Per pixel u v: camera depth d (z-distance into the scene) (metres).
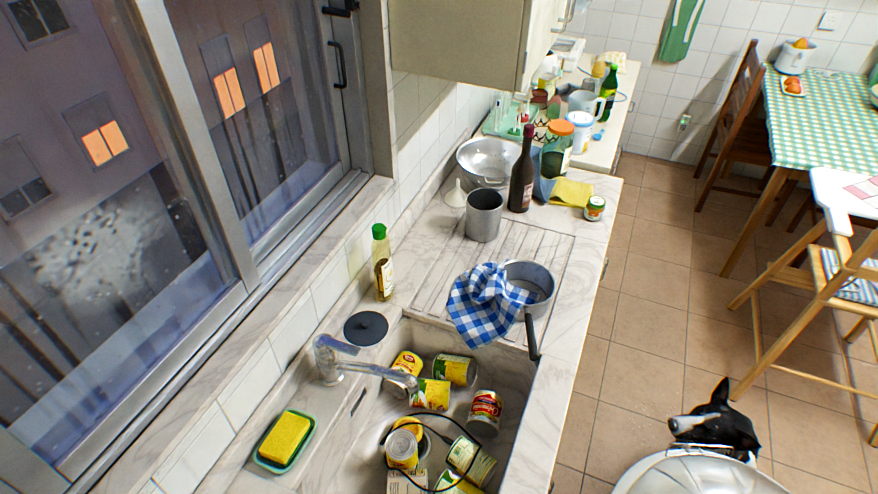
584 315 1.321
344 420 1.156
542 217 1.617
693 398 2.128
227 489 0.986
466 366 1.308
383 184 1.365
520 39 1.042
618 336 2.361
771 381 2.196
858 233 2.934
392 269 1.317
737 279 2.647
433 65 1.152
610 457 1.936
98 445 0.782
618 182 1.766
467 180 1.762
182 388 0.923
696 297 2.549
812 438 2.008
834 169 2.052
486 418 1.218
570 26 3.170
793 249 2.075
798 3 2.673
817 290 1.838
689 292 2.576
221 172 0.869
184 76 0.747
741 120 2.631
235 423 0.985
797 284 2.191
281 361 1.086
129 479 0.784
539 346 1.253
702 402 2.115
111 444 0.804
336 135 1.269
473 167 1.780
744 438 1.406
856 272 1.676
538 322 1.302
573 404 2.099
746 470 1.191
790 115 2.411
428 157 1.602
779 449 1.972
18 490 0.680
